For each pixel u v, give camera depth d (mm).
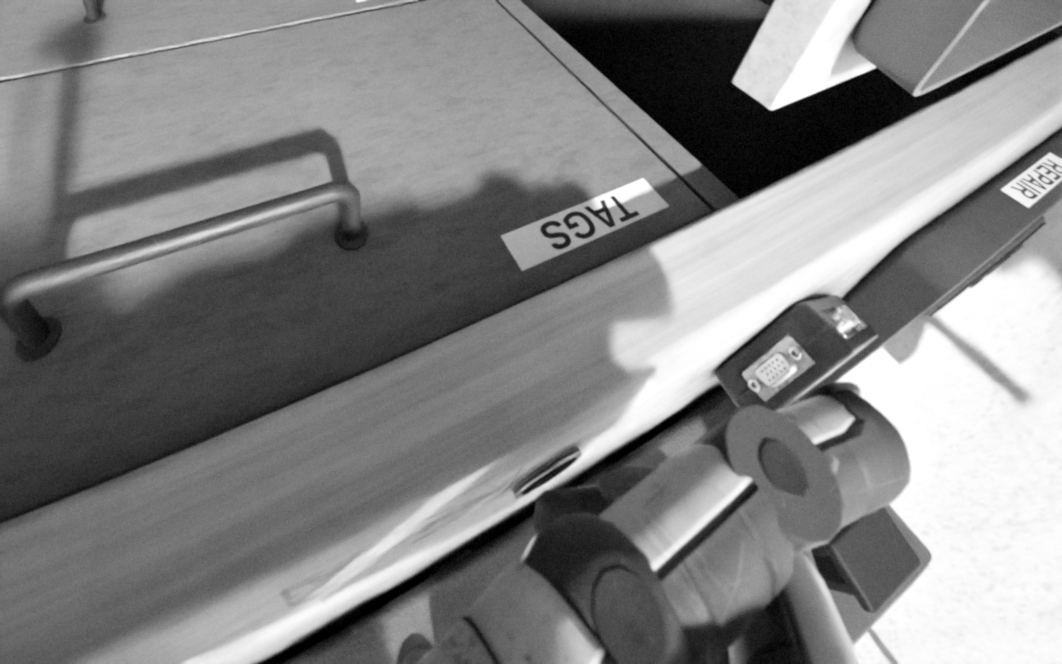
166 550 126
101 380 175
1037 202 296
